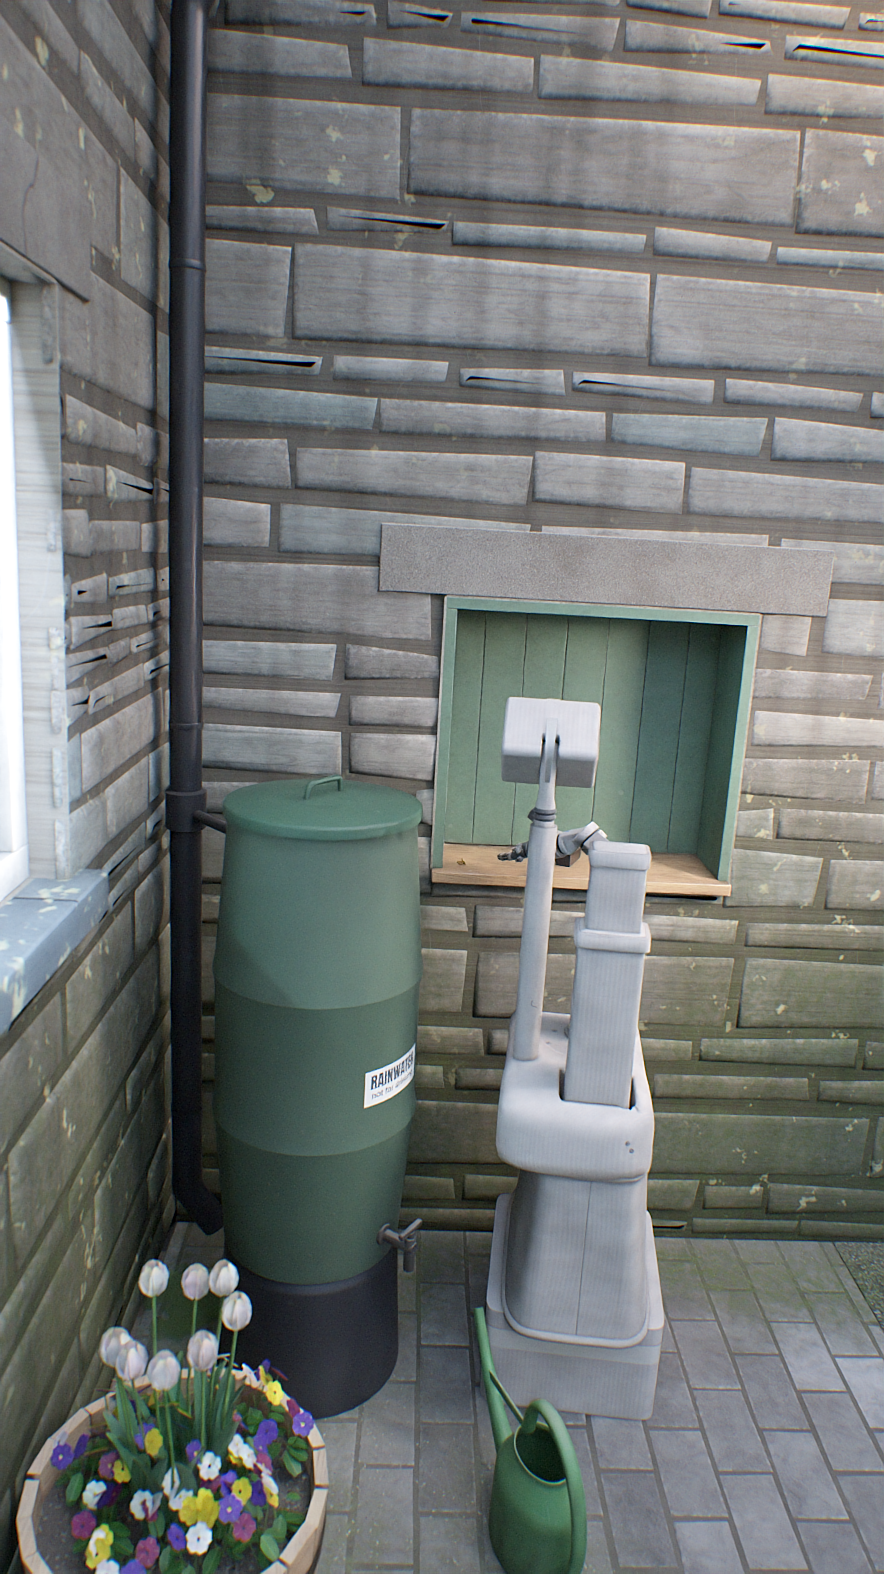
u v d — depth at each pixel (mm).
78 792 1717
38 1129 1596
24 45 1346
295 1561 1468
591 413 2221
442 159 2095
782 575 2299
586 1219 1976
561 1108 1929
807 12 2053
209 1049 2531
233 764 2364
